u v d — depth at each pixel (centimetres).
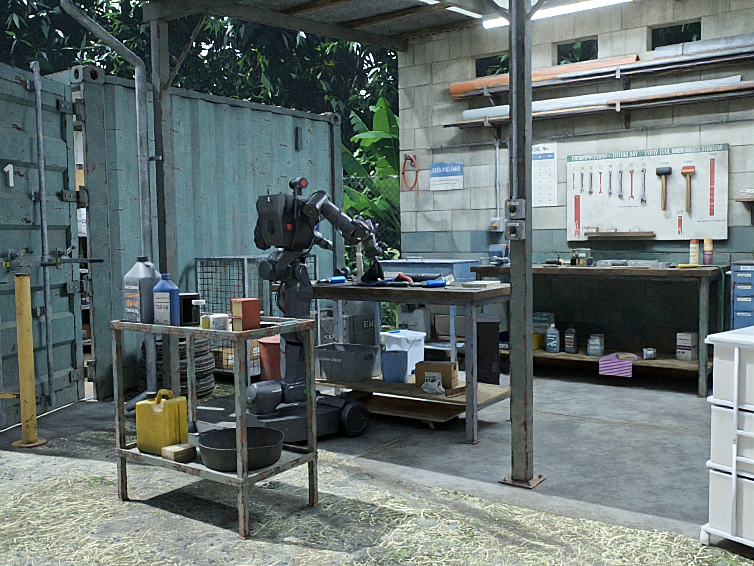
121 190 563.2
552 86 627.7
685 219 579.7
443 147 701.6
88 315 805.2
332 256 777.6
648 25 590.7
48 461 400.8
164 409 328.1
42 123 505.5
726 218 562.7
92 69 539.7
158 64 481.7
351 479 362.7
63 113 525.2
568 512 314.1
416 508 323.1
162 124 484.1
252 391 415.9
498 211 673.4
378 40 680.6
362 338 735.7
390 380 482.6
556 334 599.8
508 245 599.5
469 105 686.4
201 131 625.5
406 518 312.0
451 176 700.8
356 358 484.2
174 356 496.4
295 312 431.1
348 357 485.9
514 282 346.4
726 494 272.9
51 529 306.9
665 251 593.3
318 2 565.1
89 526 309.4
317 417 422.5
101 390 552.1
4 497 346.0
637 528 296.1
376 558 274.1
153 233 588.0
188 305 331.3
